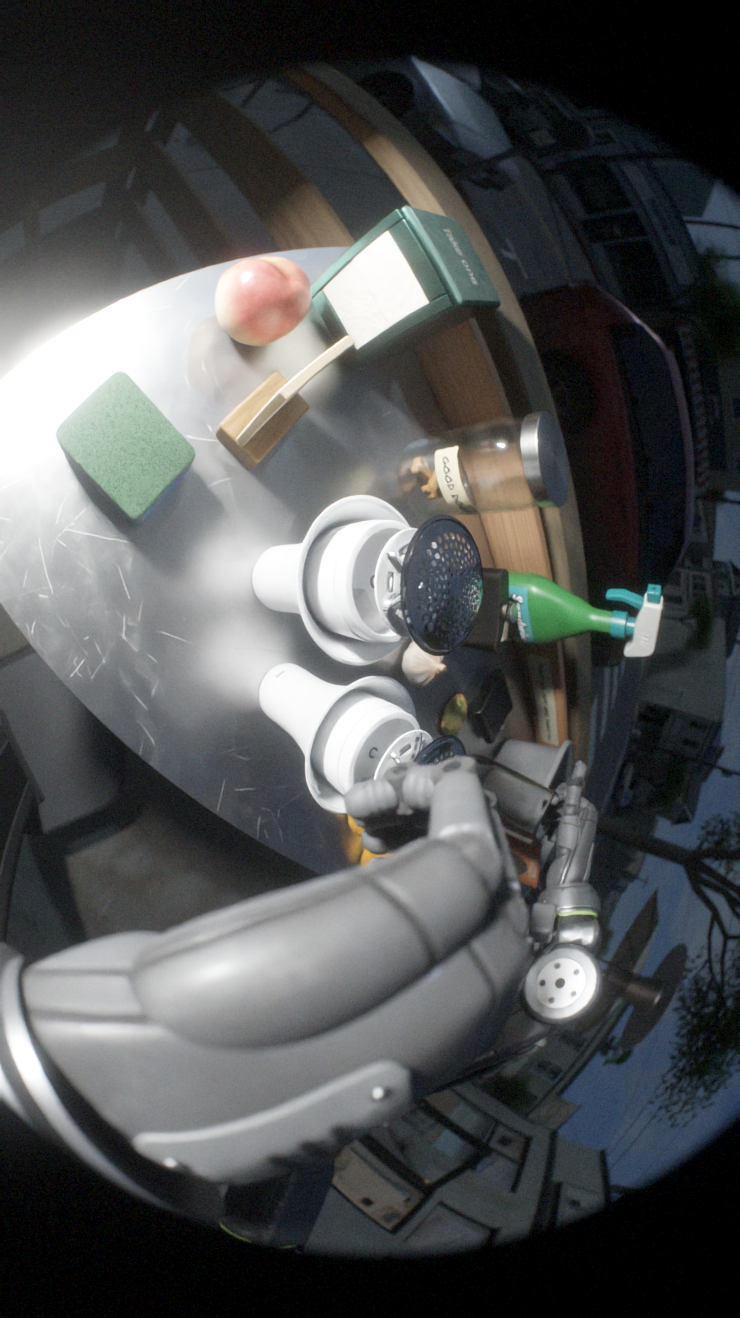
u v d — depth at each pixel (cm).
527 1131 142.8
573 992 14.4
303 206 22.8
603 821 387.5
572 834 25.5
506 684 55.6
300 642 30.8
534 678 63.5
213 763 26.8
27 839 59.5
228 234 31.0
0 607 51.8
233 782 28.4
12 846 30.2
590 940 17.5
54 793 53.6
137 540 19.5
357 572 17.3
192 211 24.0
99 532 17.4
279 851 33.1
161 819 96.9
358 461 30.9
